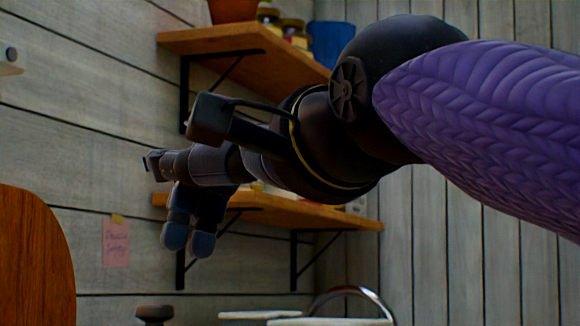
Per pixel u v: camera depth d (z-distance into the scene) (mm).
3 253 443
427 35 399
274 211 1636
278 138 454
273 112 422
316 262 2247
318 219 1812
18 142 1214
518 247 2069
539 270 2045
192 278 1655
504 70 345
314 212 1706
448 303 2124
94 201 1374
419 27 402
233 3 1570
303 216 1742
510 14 2140
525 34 2121
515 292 2059
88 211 1376
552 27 2100
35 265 474
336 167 442
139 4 1520
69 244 1311
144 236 1505
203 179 525
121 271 1436
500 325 2063
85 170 1355
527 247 2061
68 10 1332
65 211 1305
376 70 396
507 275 2070
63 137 1308
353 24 2089
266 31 1525
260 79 1822
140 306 998
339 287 1895
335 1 2312
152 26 1557
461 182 363
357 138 415
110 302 1403
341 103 414
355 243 2215
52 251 492
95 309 1365
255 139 439
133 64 1495
